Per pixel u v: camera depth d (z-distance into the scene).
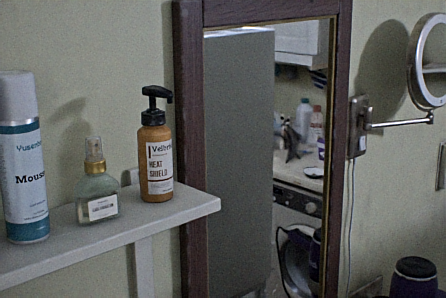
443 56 1.210
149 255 0.913
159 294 0.961
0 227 0.723
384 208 1.393
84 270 0.851
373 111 1.274
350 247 1.300
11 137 0.639
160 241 0.938
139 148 0.778
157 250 0.938
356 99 1.185
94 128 0.813
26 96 0.636
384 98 1.293
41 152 0.669
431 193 1.544
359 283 1.388
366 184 1.316
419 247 1.563
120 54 0.816
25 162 0.651
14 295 0.782
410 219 1.494
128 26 0.815
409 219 1.491
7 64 0.711
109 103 0.820
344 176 1.250
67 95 0.774
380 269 1.443
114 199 0.734
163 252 0.947
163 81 0.876
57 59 0.754
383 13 1.223
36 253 0.656
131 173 0.856
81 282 0.852
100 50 0.793
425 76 1.170
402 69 1.318
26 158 0.650
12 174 0.652
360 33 1.182
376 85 1.260
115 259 0.885
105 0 0.782
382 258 1.438
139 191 0.833
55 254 0.654
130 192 0.829
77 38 0.766
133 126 0.856
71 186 0.807
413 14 1.302
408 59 1.152
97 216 0.725
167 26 0.859
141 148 0.774
